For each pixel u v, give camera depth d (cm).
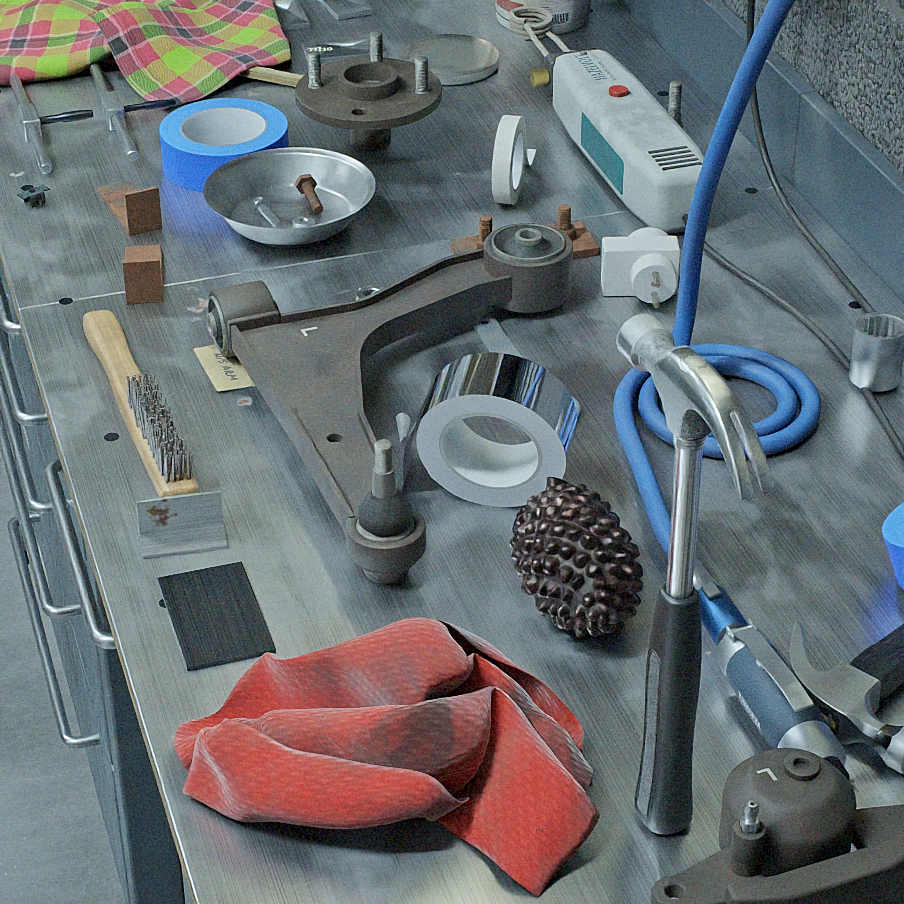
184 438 159.4
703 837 130.8
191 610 148.2
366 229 192.1
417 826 131.8
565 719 137.4
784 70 197.1
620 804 133.2
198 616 147.6
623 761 136.3
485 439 160.1
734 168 201.0
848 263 186.6
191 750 133.4
